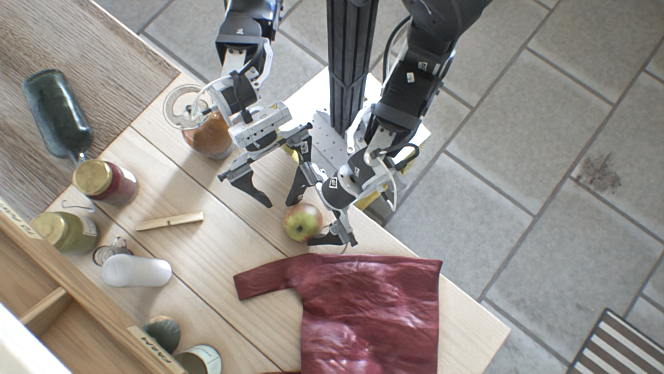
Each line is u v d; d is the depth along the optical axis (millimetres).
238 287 731
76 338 481
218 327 731
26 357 207
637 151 1626
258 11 621
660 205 1574
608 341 1454
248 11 616
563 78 1701
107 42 863
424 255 1534
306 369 680
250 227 774
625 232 1551
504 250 1537
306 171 680
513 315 1482
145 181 795
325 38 1748
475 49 1734
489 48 1735
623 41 1741
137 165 803
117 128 818
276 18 649
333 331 715
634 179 1599
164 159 805
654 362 1437
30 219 775
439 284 748
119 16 1778
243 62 575
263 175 797
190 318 735
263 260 759
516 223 1560
